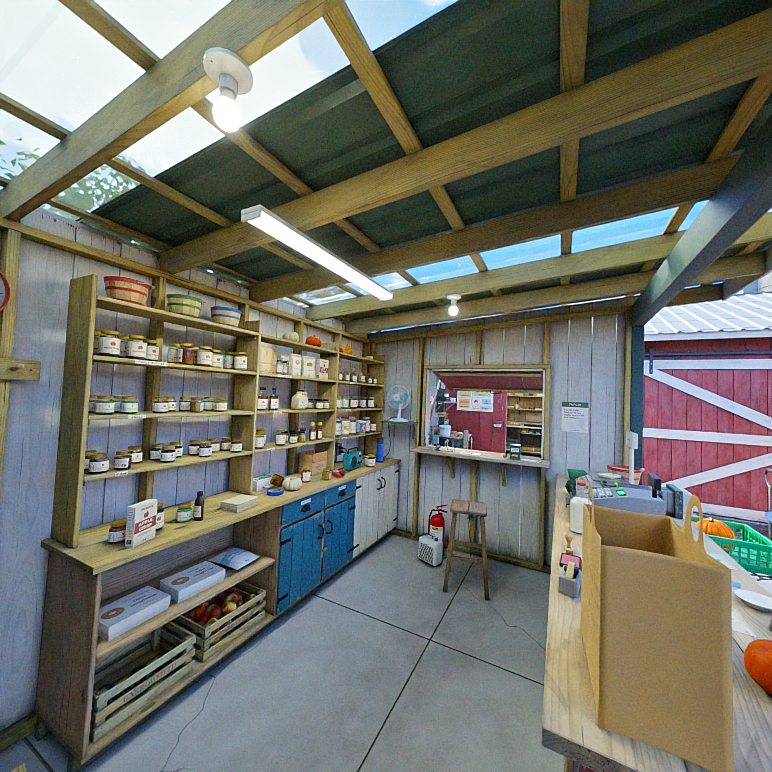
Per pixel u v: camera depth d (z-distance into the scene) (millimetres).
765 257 2258
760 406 4903
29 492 1567
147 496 1934
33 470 1577
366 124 1193
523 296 2924
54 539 1550
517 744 1568
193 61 869
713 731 627
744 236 1823
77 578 1433
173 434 2131
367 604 2547
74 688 1395
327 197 1479
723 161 1381
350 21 859
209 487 2357
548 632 965
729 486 5009
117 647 1441
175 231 1884
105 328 1806
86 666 1363
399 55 987
